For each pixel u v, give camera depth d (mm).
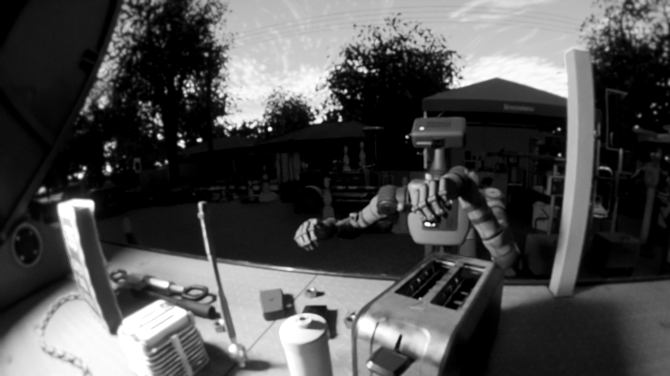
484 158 6640
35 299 439
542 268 2489
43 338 303
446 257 458
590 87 477
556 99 3726
